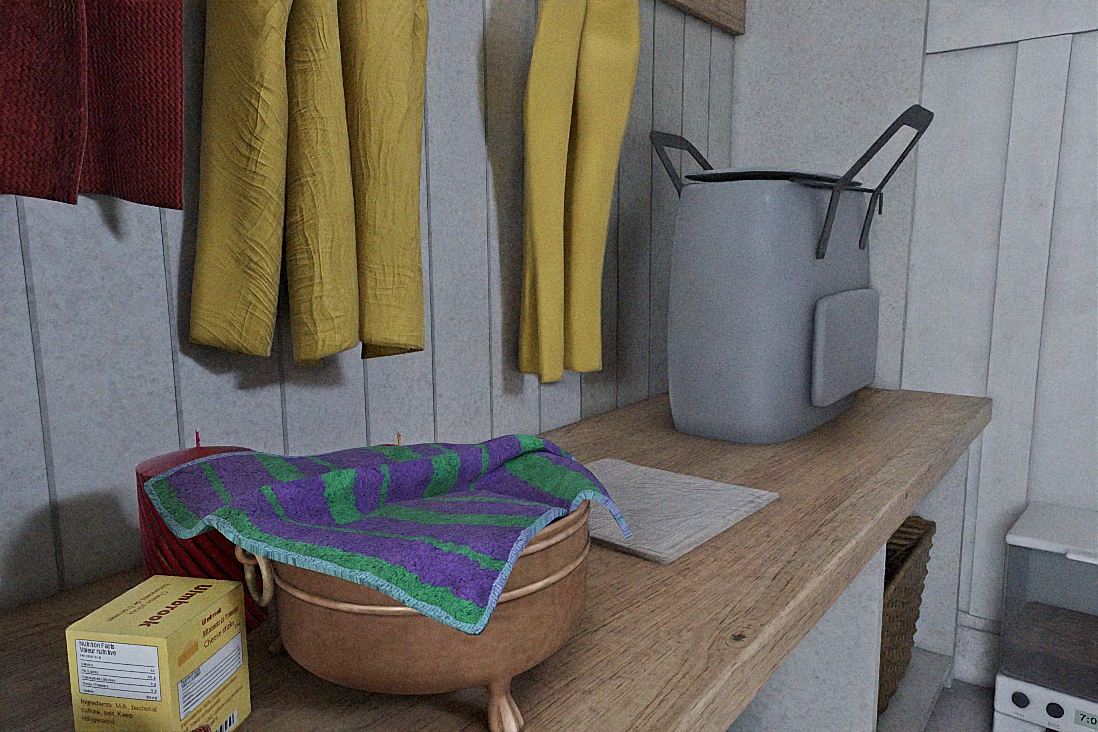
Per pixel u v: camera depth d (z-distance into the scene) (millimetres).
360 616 378
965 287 1213
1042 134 1125
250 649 470
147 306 580
